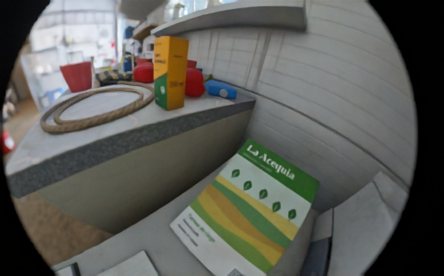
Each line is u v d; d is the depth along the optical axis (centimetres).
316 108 26.7
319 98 25.2
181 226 15.6
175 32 53.3
